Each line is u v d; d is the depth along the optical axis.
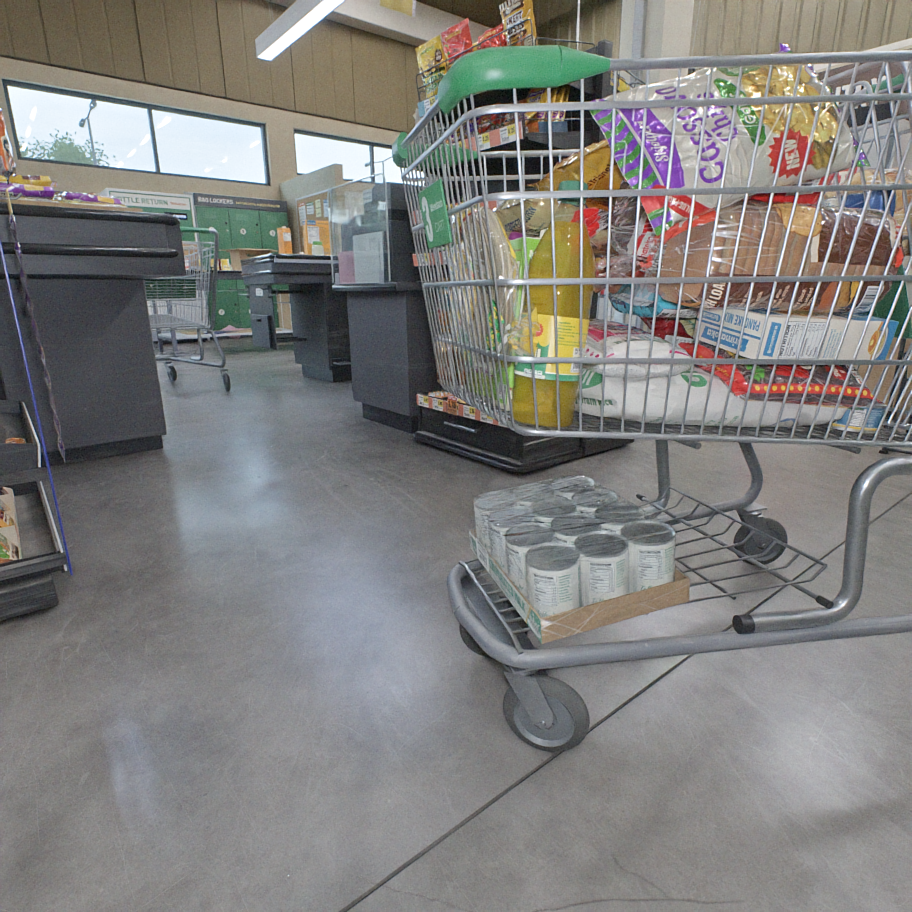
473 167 0.572
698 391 0.734
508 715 0.823
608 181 0.785
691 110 0.619
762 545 1.338
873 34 6.550
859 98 0.602
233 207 7.799
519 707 0.815
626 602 0.774
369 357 2.798
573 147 1.903
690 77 0.646
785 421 0.789
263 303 4.199
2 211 1.549
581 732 0.793
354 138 9.154
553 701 0.794
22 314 2.049
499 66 0.512
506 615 0.897
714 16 7.826
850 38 6.719
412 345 2.541
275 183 8.507
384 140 9.444
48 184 1.807
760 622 0.791
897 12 6.356
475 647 1.022
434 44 2.025
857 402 0.736
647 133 0.619
